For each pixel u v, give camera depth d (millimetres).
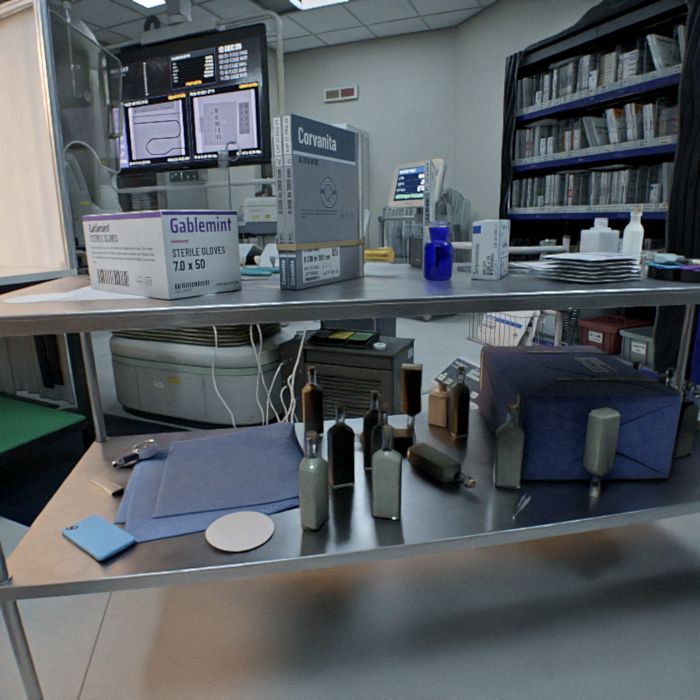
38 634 1193
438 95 5323
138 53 3313
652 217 2534
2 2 3312
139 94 3385
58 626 1221
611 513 953
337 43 5579
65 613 1265
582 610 1260
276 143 813
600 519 943
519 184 3497
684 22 2572
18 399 2869
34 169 1885
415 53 5307
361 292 821
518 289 836
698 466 1124
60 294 862
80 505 1006
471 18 4842
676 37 2880
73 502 1016
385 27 5118
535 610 1267
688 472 1099
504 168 3496
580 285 883
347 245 986
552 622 1225
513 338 1840
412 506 997
